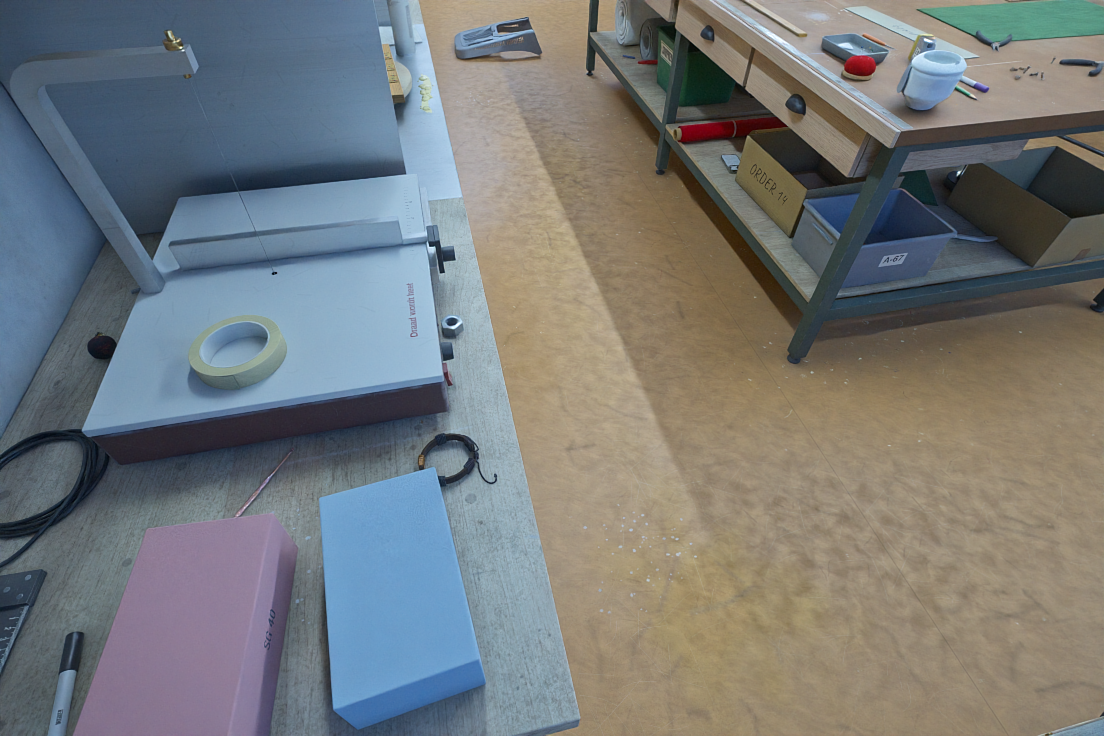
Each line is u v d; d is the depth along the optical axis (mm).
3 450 701
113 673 459
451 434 704
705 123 2605
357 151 993
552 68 3980
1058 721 1286
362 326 733
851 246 1658
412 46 1627
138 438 644
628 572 1516
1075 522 1623
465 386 776
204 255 797
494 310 2233
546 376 1995
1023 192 1972
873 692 1324
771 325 2182
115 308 882
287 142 957
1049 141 3253
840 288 1787
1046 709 1302
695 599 1468
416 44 1701
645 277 2380
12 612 562
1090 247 1987
